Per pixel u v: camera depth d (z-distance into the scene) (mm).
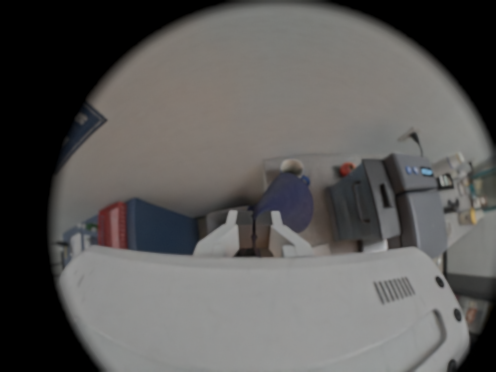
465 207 678
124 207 550
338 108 332
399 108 287
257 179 786
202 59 140
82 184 260
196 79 182
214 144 425
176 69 138
